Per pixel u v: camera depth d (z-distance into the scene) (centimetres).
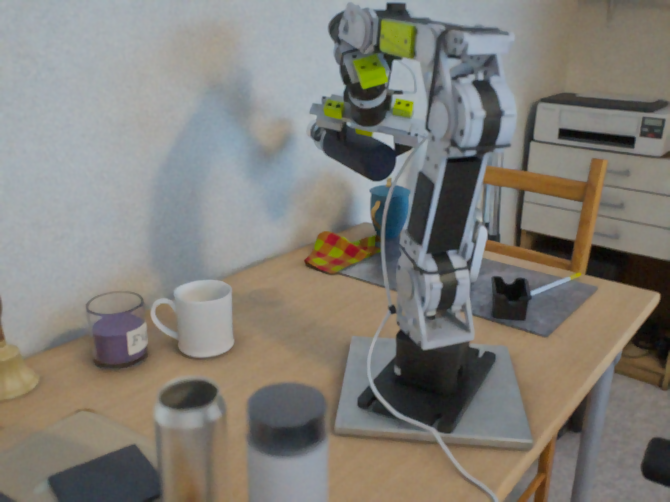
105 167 104.5
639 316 114.3
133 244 112.1
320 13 136.1
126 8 101.2
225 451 61.1
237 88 122.7
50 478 72.4
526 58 221.8
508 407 85.4
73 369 95.7
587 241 147.5
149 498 69.8
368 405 84.9
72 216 101.9
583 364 98.5
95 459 75.4
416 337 84.9
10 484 72.3
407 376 87.6
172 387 62.0
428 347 84.0
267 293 121.4
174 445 58.2
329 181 151.3
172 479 59.6
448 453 76.3
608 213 222.7
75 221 102.5
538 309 115.3
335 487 72.9
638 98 222.4
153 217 114.2
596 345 104.1
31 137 94.0
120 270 111.2
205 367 96.6
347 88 98.0
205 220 123.9
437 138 73.6
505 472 75.6
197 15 111.9
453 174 77.2
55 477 72.5
